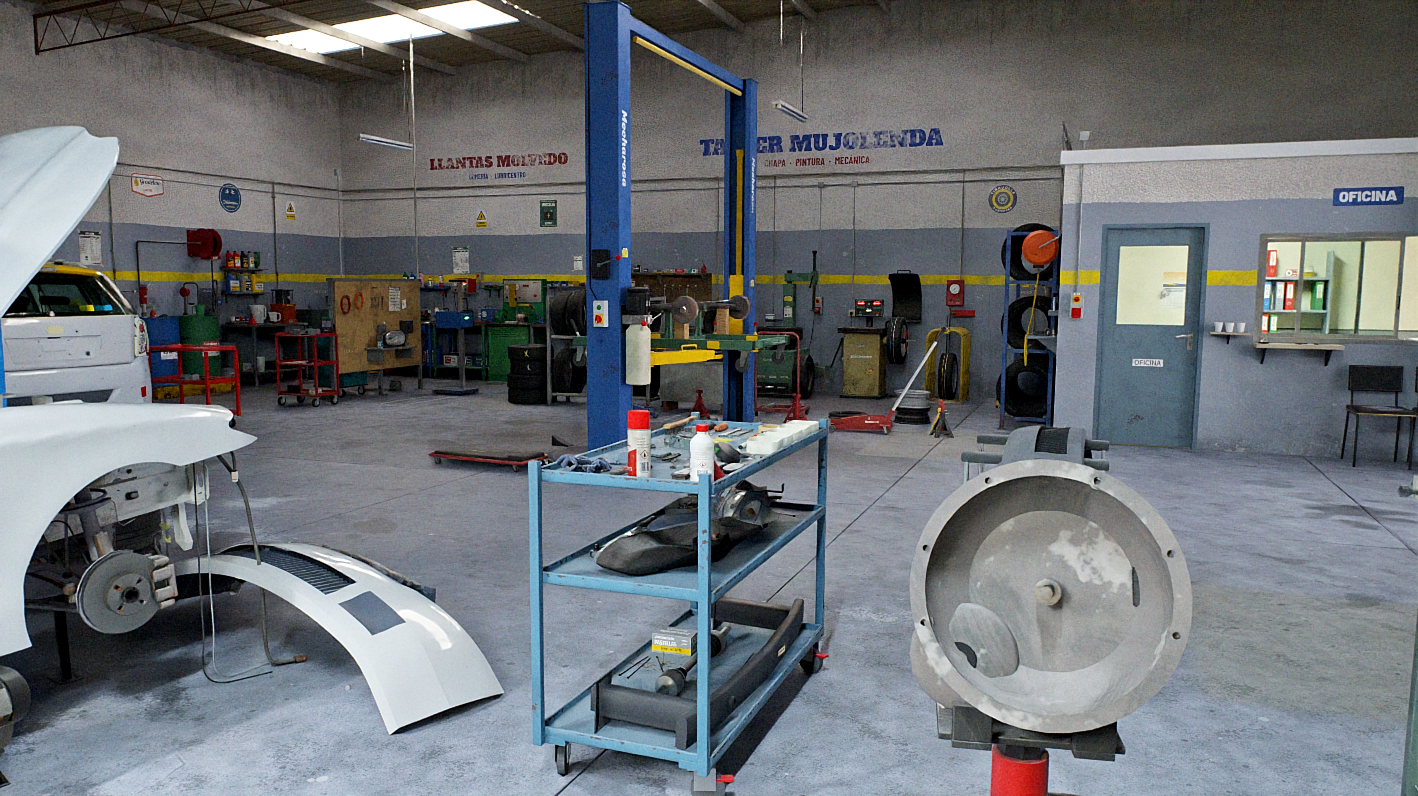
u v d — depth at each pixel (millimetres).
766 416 11752
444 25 13666
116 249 13356
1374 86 11853
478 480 7834
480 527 6319
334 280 12845
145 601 3477
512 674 3938
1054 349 9993
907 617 4639
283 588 3791
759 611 3923
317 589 3755
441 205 16558
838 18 13972
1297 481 7944
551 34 14082
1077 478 1537
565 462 3023
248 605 4763
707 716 2837
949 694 1642
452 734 3409
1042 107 13165
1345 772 3165
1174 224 9340
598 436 8134
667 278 15258
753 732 3437
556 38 14859
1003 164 13410
